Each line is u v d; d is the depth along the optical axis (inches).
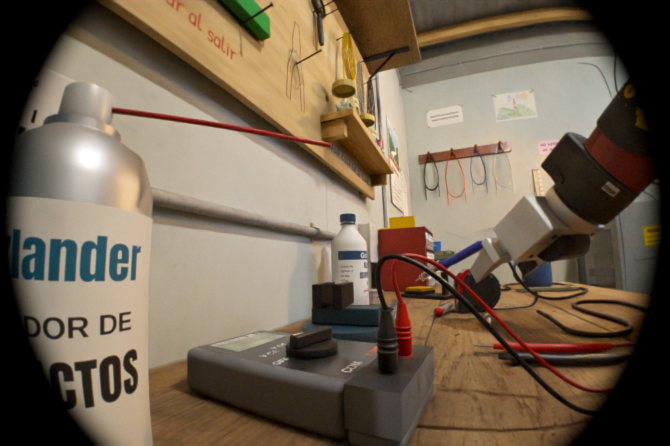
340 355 6.63
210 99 13.51
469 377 7.67
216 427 5.39
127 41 9.48
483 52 80.74
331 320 13.29
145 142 10.20
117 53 9.13
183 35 10.63
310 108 21.38
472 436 4.81
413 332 13.56
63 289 2.36
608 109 9.57
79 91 3.13
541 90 73.03
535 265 16.21
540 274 28.79
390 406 4.52
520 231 12.64
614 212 10.35
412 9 72.67
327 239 25.09
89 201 2.64
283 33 18.38
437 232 79.38
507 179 74.02
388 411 4.52
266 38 15.50
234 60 13.57
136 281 3.13
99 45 8.45
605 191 10.01
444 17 75.15
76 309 2.42
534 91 73.77
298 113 19.50
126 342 2.86
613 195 9.87
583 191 10.69
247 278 14.99
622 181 9.41
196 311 11.76
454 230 77.68
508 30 77.85
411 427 4.90
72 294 2.41
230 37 13.35
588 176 10.43
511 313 16.70
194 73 12.61
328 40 26.48
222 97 14.31
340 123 22.37
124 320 2.87
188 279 11.56
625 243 42.53
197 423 5.49
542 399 5.80
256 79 15.21
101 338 2.58
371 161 31.92
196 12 11.28
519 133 74.18
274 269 17.32
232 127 4.32
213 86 13.74
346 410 4.87
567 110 69.71
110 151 2.97
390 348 5.38
